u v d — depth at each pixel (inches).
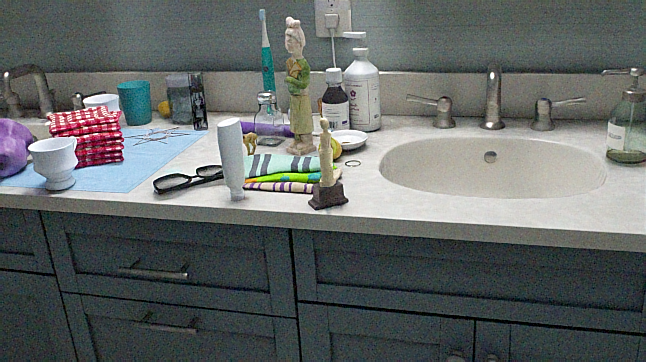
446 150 51.98
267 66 55.58
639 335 38.07
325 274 42.60
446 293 40.66
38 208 45.43
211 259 44.65
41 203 45.17
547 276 38.42
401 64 56.88
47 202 44.98
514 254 38.12
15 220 47.83
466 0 53.35
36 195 45.05
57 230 47.06
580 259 37.13
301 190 42.39
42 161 44.18
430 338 41.97
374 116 53.44
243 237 42.84
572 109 53.62
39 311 51.37
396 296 41.43
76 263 48.24
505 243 38.00
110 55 64.36
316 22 57.28
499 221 37.00
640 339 38.04
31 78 67.00
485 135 51.42
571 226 35.87
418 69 56.65
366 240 40.43
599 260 36.84
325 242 41.29
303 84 47.65
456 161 52.14
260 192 43.13
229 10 59.21
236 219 41.24
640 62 51.56
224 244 43.48
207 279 45.43
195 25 60.68
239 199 42.10
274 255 42.73
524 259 38.07
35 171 44.74
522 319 39.64
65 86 66.24
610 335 38.46
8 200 45.92
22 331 52.86
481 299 39.86
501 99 54.89
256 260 43.66
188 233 43.94
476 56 54.88
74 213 46.00
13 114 65.27
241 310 45.29
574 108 53.55
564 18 51.84
